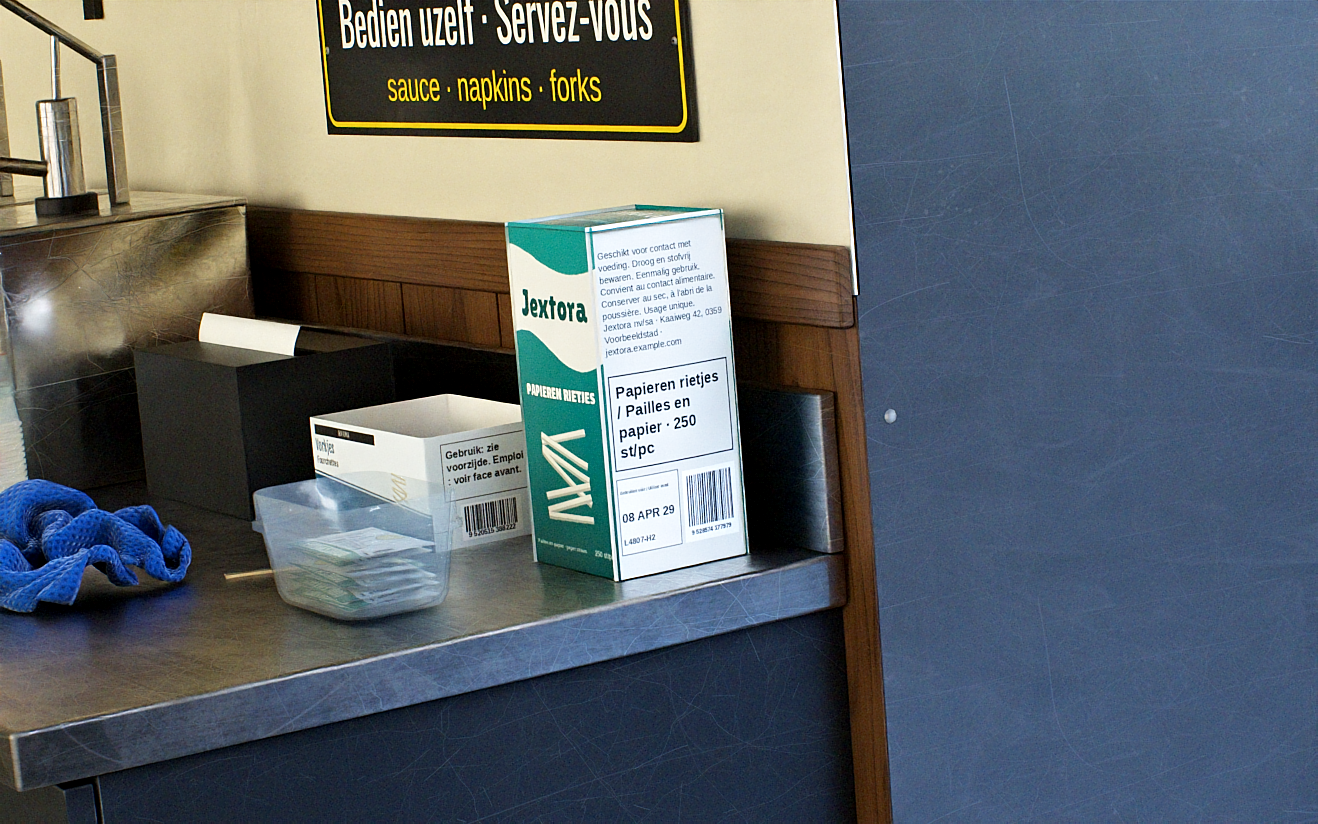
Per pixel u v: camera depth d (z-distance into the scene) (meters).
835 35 1.840
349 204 2.388
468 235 2.217
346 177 2.386
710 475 1.903
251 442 2.164
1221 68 2.014
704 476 1.900
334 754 1.733
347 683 1.723
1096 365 1.973
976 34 1.899
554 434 1.907
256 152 2.511
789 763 1.908
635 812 1.848
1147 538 2.010
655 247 1.869
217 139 2.569
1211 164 2.015
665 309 1.875
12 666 1.770
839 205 1.863
